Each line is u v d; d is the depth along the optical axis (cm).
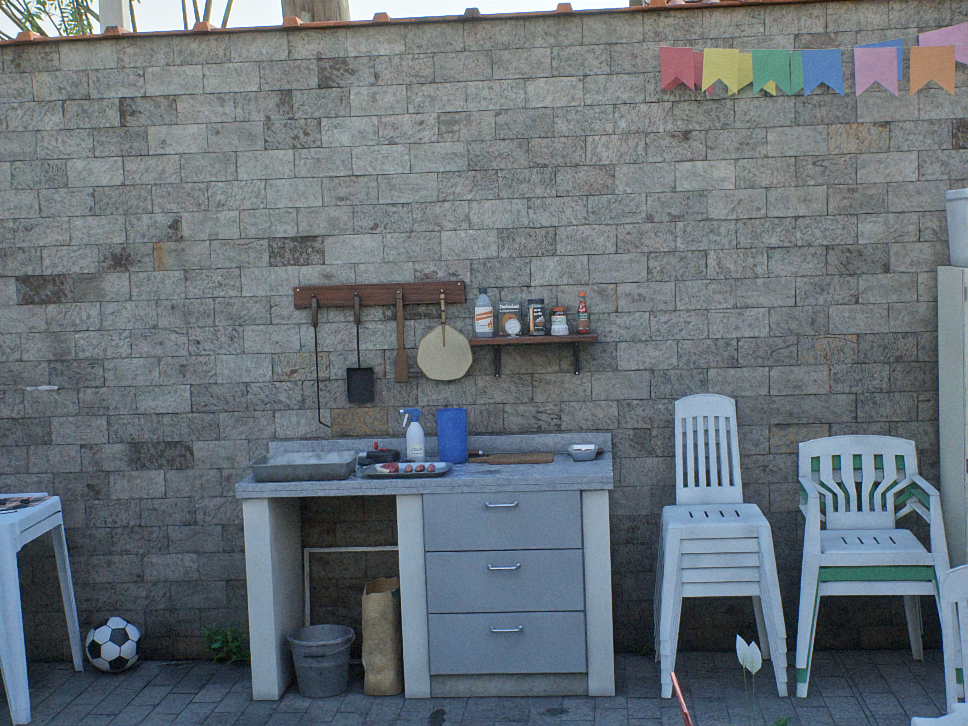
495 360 594.0
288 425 611.4
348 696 564.2
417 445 586.3
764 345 592.3
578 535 544.7
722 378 594.8
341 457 580.7
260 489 552.9
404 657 556.7
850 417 592.1
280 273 605.8
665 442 599.1
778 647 542.2
